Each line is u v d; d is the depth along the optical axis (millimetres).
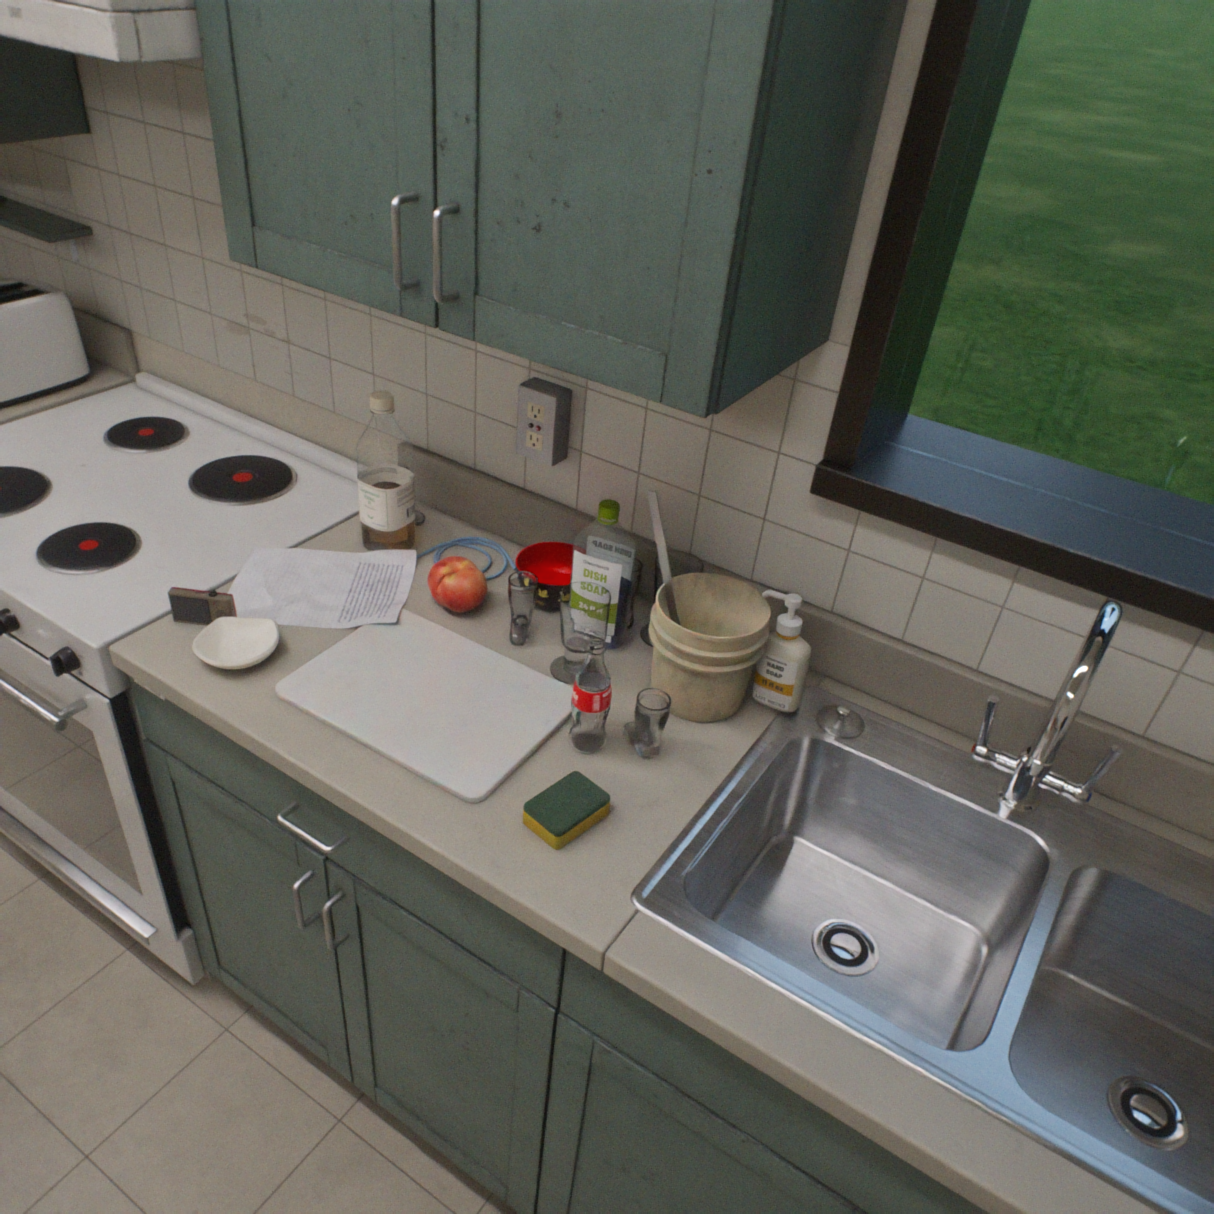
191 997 1978
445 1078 1519
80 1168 1704
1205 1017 1234
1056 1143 933
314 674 1389
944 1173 923
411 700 1360
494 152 1033
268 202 1252
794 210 1010
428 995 1413
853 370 1257
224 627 1442
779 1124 1069
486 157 1041
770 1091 1049
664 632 1326
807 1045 1000
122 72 1759
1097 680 1275
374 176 1137
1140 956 1249
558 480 1633
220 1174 1713
